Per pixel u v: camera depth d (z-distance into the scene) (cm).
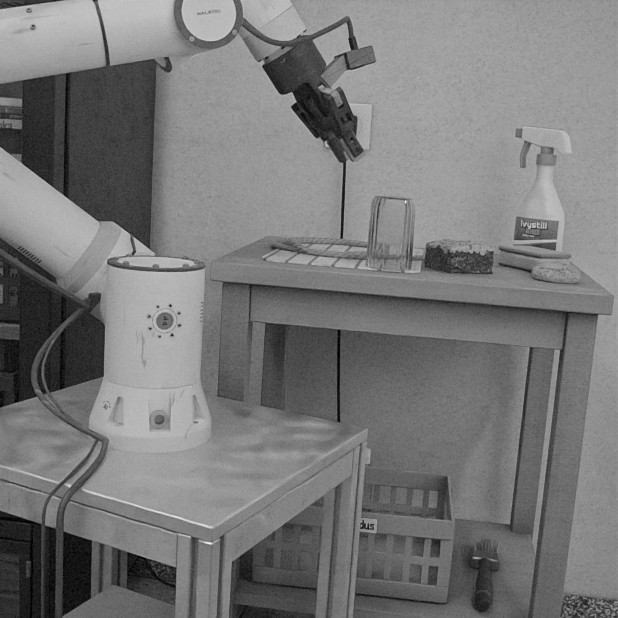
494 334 121.2
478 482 172.9
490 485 172.7
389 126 164.7
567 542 123.6
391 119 164.5
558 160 161.3
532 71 159.6
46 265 111.9
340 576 116.2
